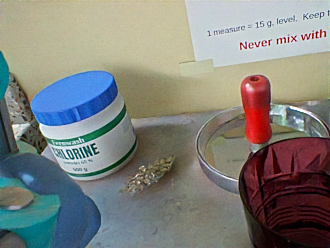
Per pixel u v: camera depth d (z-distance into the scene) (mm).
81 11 374
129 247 263
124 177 343
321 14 326
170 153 361
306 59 361
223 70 388
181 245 253
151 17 364
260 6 332
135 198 312
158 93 424
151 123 428
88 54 407
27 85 456
